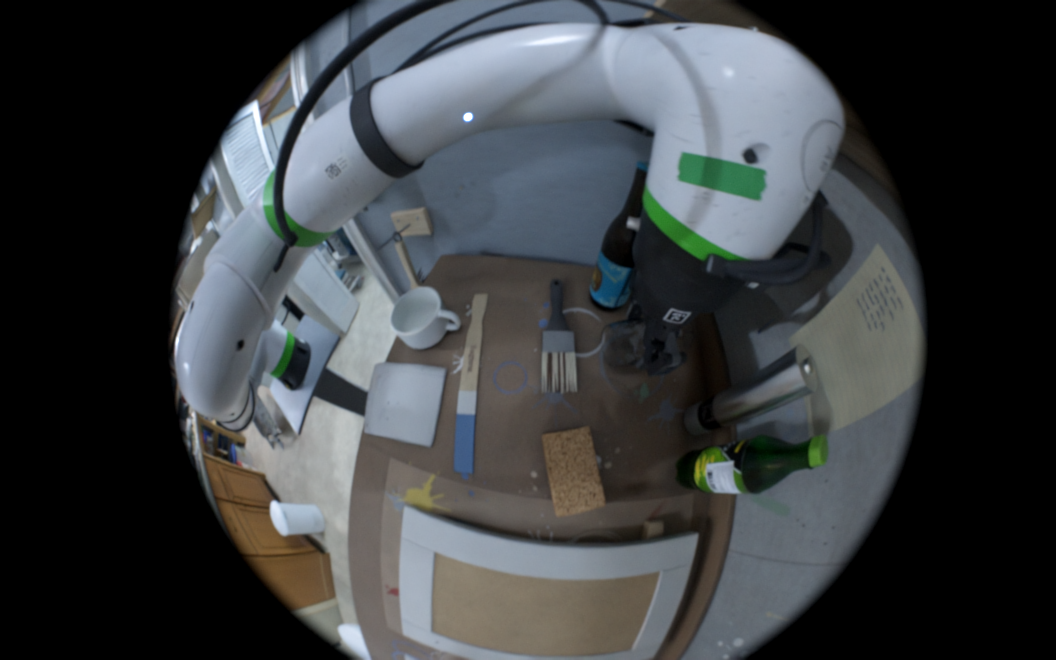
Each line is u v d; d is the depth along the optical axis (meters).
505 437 0.280
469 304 0.394
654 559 0.156
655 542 0.172
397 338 0.351
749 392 0.167
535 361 0.341
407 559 0.140
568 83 0.082
